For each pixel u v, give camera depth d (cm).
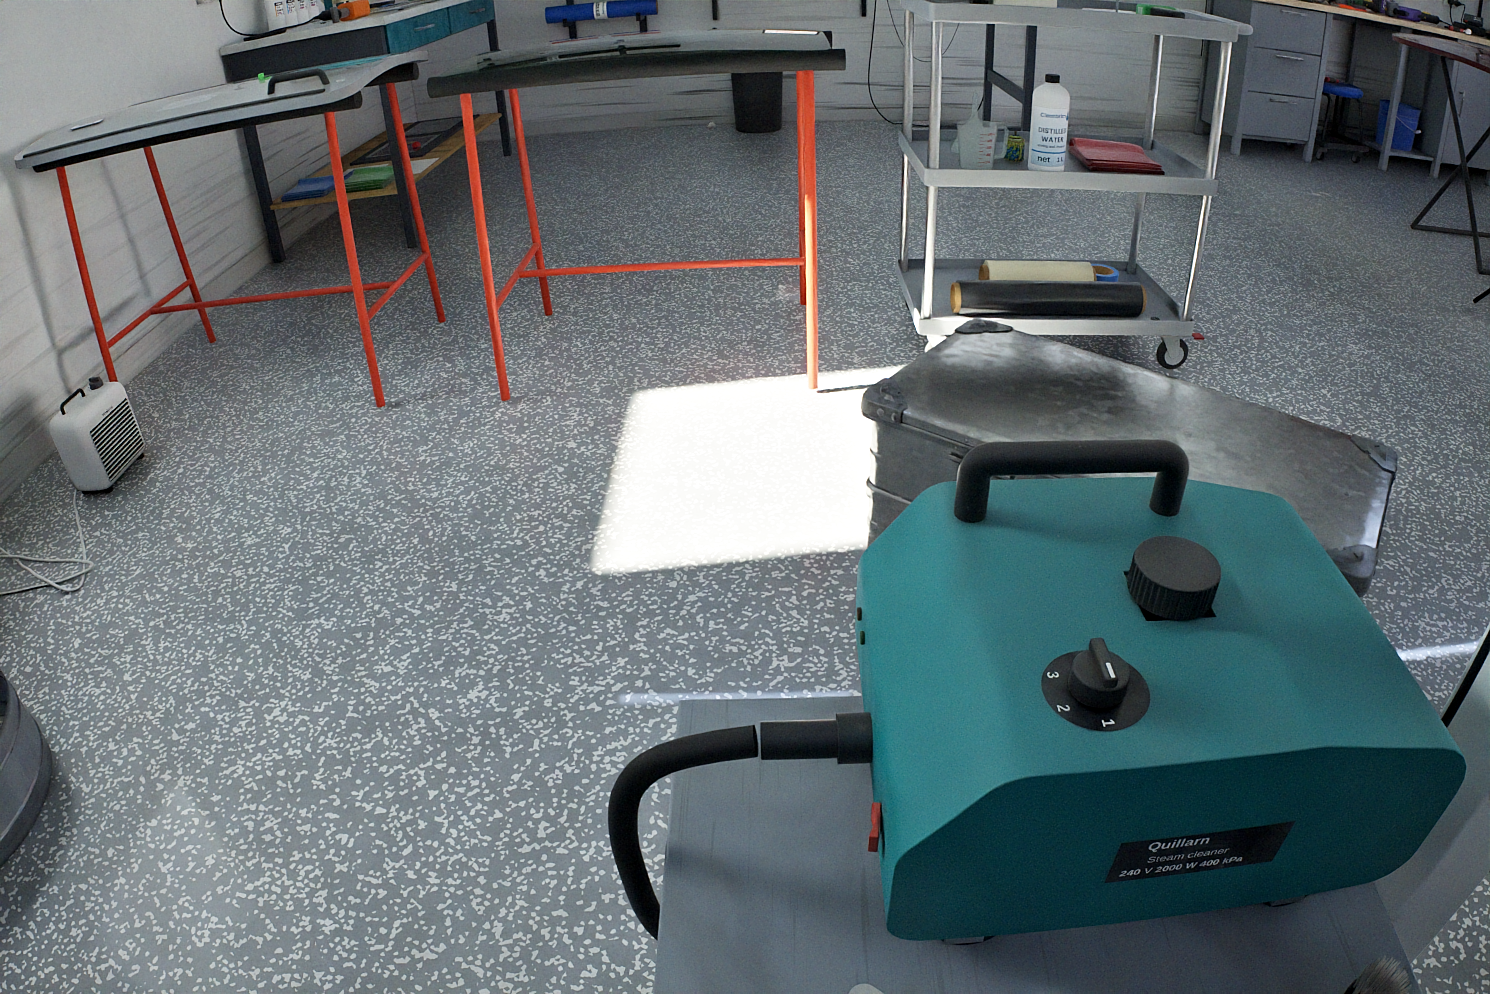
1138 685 46.3
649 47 216.1
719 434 206.4
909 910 48.7
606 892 111.4
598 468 196.5
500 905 109.6
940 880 47.0
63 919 101.9
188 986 96.2
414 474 197.7
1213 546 55.9
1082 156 212.3
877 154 426.7
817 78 486.0
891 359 235.4
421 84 485.0
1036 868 46.5
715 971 56.5
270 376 246.9
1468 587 149.3
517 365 241.7
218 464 206.1
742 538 173.8
